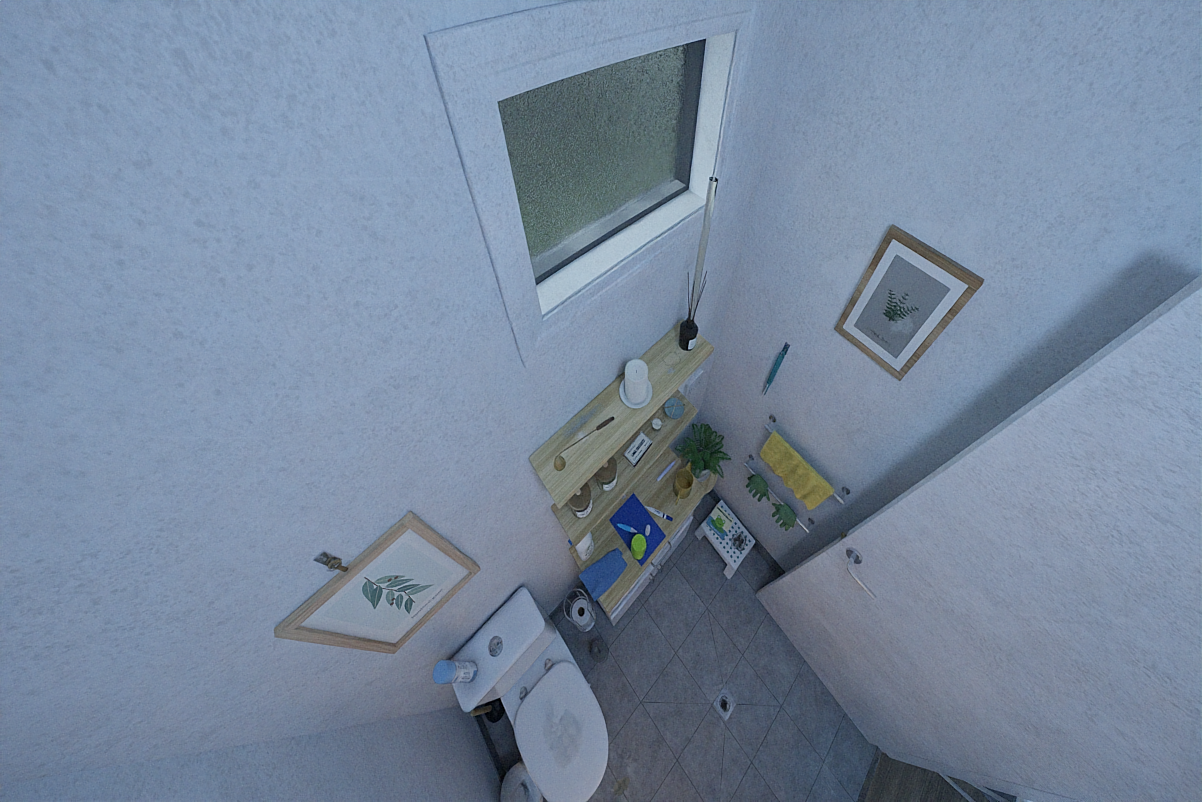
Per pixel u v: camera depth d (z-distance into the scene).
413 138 0.356
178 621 0.404
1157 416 0.432
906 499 0.872
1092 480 0.525
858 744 1.599
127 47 0.195
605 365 0.927
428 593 0.824
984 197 0.625
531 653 1.314
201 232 0.266
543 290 0.690
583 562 1.431
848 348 1.034
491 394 0.662
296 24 0.249
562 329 0.695
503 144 0.425
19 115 0.175
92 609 0.323
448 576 0.855
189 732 0.496
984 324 0.716
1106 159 0.477
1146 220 0.468
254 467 0.393
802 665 1.793
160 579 0.365
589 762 1.260
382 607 0.716
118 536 0.314
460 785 1.197
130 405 0.279
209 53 0.223
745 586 2.015
